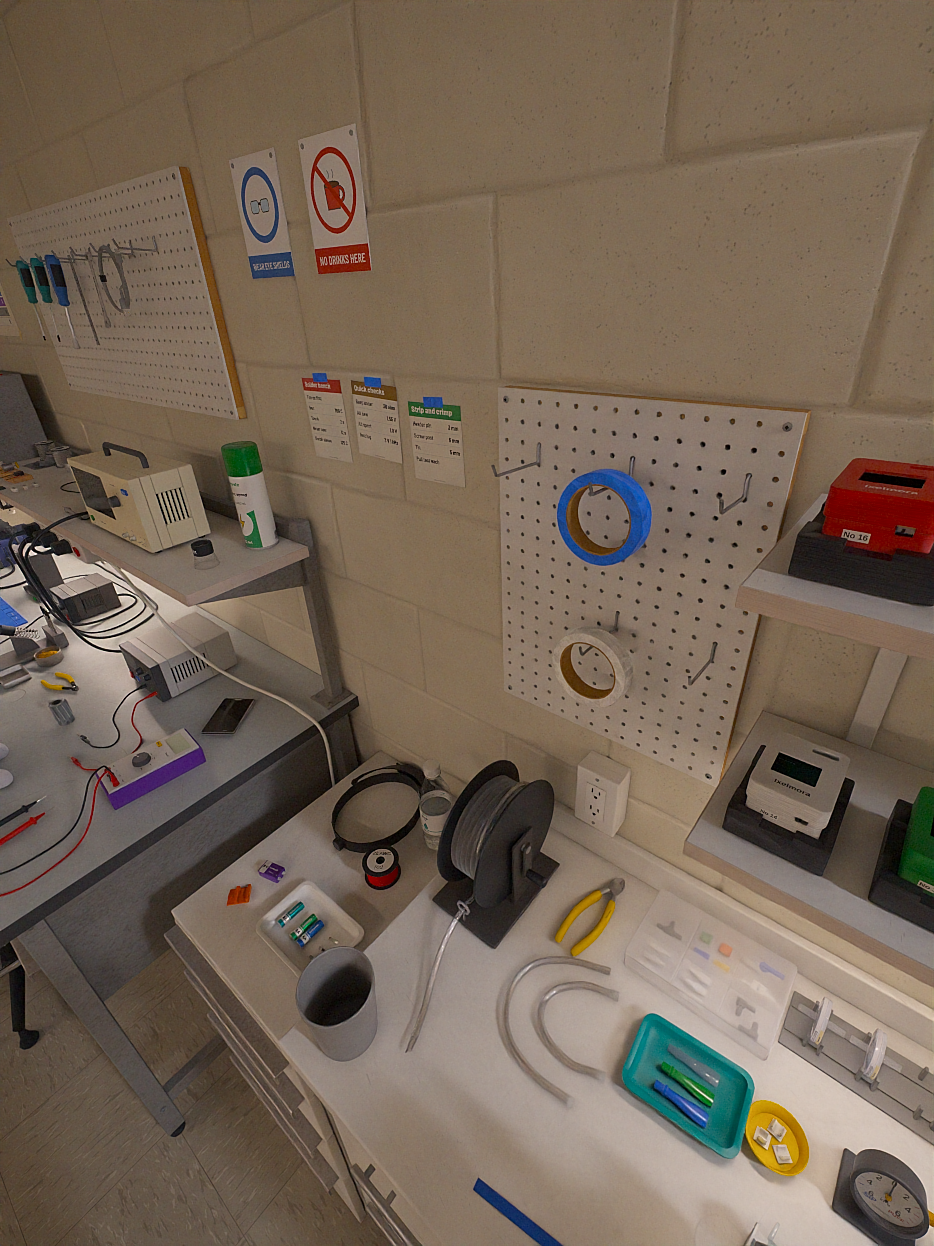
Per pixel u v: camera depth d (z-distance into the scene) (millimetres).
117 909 1125
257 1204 1276
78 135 1142
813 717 673
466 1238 617
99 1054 1543
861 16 425
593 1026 785
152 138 1001
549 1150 676
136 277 1179
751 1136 676
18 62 1171
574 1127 693
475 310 735
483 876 833
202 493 1378
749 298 542
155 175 1000
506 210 656
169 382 1274
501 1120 702
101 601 1772
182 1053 1536
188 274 1059
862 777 598
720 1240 607
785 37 455
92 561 1317
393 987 840
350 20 681
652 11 501
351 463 1024
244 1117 1412
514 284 687
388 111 697
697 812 847
